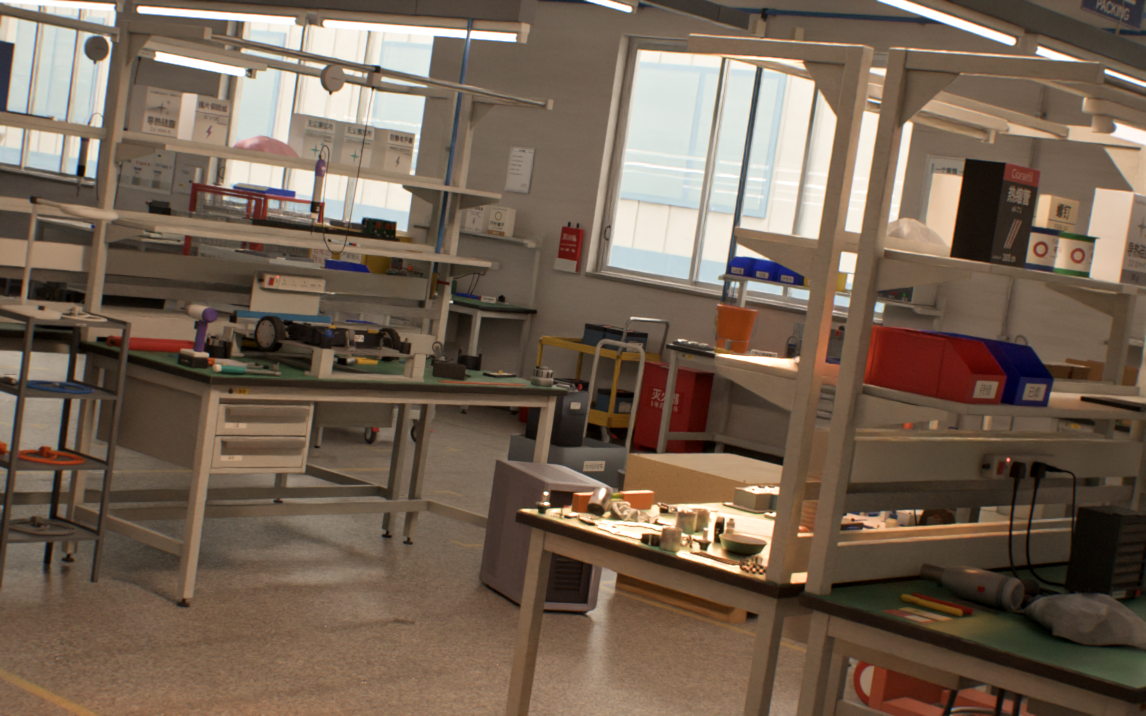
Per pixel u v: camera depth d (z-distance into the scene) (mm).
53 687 5310
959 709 5741
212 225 7189
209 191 15115
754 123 12569
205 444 6421
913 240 4497
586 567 7276
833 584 4216
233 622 6356
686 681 6468
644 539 4319
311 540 7956
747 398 12524
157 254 7111
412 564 7767
